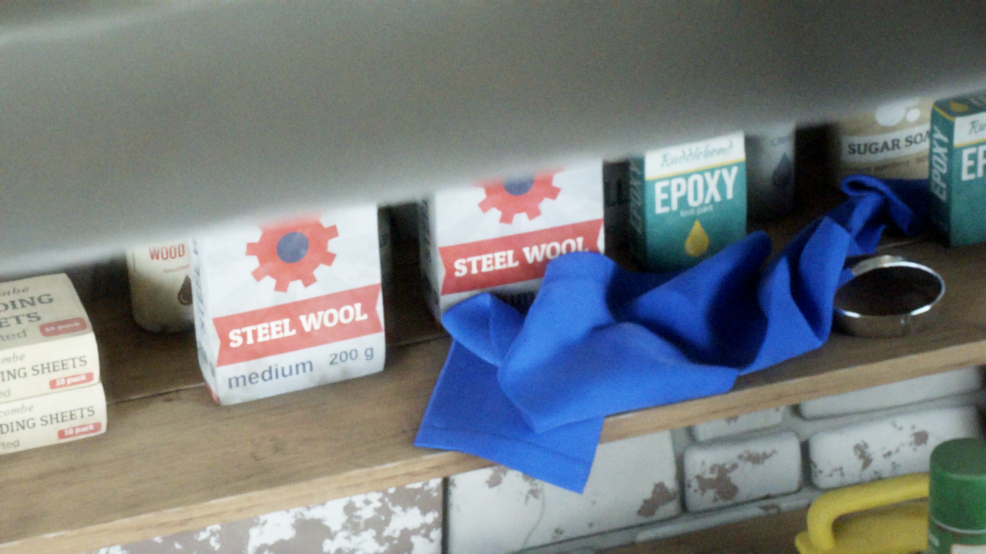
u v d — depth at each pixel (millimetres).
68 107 262
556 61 271
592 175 2207
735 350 2168
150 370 2231
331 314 2161
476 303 2223
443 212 2193
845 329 2180
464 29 269
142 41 265
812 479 2626
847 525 2514
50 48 264
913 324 2169
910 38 279
